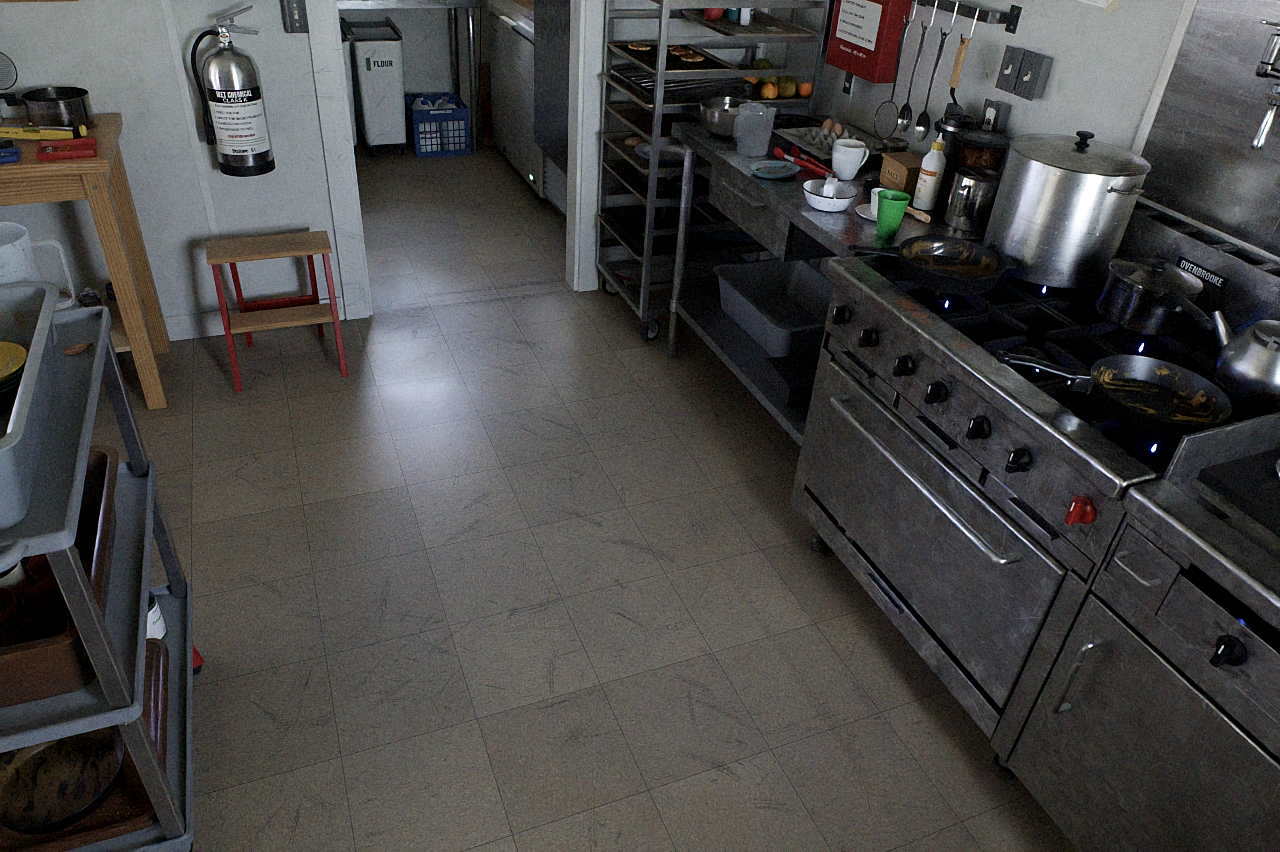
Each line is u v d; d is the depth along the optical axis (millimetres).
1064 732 1686
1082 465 1509
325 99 3122
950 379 1836
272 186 3227
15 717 1381
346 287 3525
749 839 1853
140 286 3139
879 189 2402
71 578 1232
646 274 3381
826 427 2296
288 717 2028
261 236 3115
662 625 2337
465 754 1979
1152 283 1851
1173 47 2031
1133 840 1570
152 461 1897
